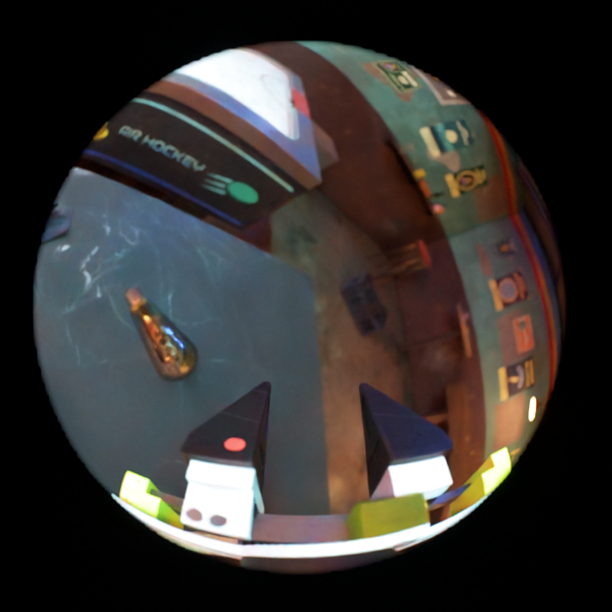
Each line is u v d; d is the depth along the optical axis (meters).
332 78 1.506
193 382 0.364
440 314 3.458
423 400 3.281
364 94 1.652
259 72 0.800
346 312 2.444
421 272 3.801
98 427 0.224
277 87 0.873
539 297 2.421
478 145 1.919
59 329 0.216
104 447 0.218
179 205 0.853
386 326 3.202
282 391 0.503
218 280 0.458
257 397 0.119
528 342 2.446
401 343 3.525
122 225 0.327
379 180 2.666
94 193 0.284
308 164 0.735
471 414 2.764
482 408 2.684
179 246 0.409
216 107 0.484
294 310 0.606
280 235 1.970
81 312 0.252
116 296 0.302
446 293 3.467
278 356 0.523
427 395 3.266
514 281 2.772
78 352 0.235
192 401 0.353
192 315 0.397
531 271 2.574
